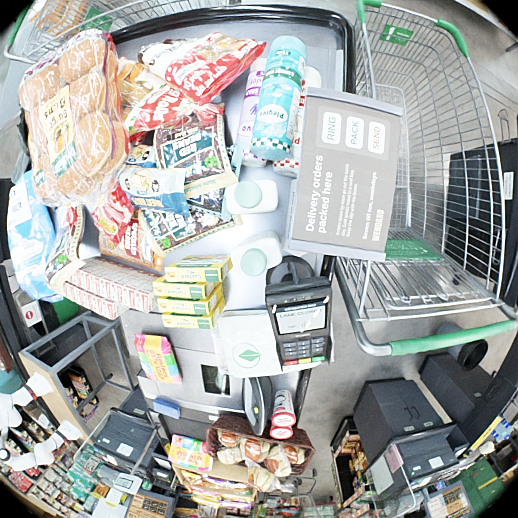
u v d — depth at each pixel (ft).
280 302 0.710
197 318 1.261
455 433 2.525
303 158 0.763
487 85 2.552
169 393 1.992
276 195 0.887
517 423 4.076
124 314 1.770
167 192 1.064
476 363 3.211
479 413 2.174
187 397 1.971
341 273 1.759
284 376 1.751
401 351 1.009
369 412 4.225
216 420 1.826
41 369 2.613
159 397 2.039
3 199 2.499
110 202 1.201
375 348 1.051
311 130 0.731
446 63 2.684
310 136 0.737
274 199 0.884
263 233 1.272
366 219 0.794
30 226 1.453
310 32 1.082
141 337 1.738
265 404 1.447
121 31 1.030
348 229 0.813
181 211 1.245
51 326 4.185
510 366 1.856
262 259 0.822
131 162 1.158
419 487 1.894
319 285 0.714
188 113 1.096
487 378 3.001
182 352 1.797
